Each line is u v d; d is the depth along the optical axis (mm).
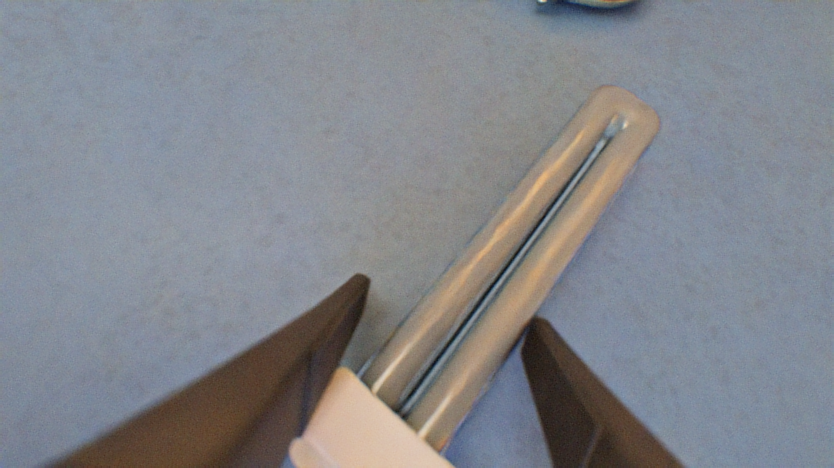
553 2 176
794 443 117
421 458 74
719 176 151
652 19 181
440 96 149
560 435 69
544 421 77
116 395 100
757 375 124
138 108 131
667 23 181
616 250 134
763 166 156
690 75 170
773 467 114
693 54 175
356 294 89
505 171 140
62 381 100
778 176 155
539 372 86
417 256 124
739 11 191
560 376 75
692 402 118
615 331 123
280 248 120
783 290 136
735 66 176
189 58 141
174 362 105
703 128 160
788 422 120
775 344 129
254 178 127
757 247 142
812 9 199
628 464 51
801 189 154
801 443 118
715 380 122
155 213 119
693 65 173
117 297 109
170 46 142
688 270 135
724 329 128
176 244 116
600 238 135
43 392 99
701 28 183
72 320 105
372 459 73
